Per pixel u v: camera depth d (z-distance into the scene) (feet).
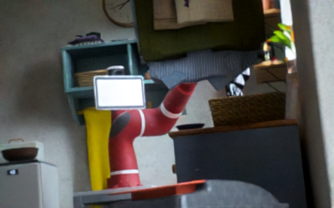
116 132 13.913
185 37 9.405
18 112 16.852
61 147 16.654
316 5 7.480
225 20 9.176
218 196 6.731
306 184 11.822
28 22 17.085
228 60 9.547
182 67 9.578
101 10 16.943
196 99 16.474
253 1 9.327
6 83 16.963
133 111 13.990
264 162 10.189
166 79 9.538
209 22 9.383
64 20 17.004
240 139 10.261
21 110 16.851
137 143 16.490
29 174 15.072
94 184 16.100
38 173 15.072
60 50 15.945
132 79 14.422
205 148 10.295
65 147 16.644
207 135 10.314
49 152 16.668
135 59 16.433
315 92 7.576
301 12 8.449
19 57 17.006
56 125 16.726
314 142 8.621
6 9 17.177
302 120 10.873
